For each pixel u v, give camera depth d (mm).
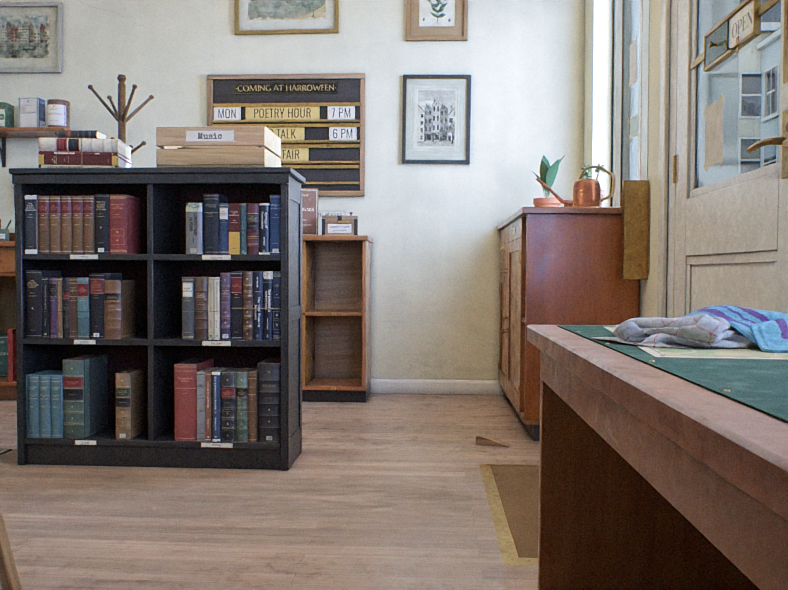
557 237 3210
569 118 4421
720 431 481
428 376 4510
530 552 1931
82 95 4562
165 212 2861
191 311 2750
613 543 1427
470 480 2619
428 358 4506
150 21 4527
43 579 1749
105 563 1850
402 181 4481
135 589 1699
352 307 4489
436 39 4425
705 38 2464
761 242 2033
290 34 4488
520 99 4432
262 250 2733
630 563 1426
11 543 1979
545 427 1426
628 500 1423
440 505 2334
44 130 4359
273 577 1774
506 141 4443
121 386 2770
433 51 4448
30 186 2813
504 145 4445
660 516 1420
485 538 2044
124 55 4542
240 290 2735
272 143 2833
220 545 1980
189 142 2728
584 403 1026
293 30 4465
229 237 2737
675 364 800
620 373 746
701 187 2527
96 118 4562
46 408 2787
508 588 1718
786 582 439
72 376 2776
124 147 2902
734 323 998
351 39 4470
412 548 1967
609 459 1422
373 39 4464
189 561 1868
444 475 2682
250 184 2999
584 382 1027
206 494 2435
